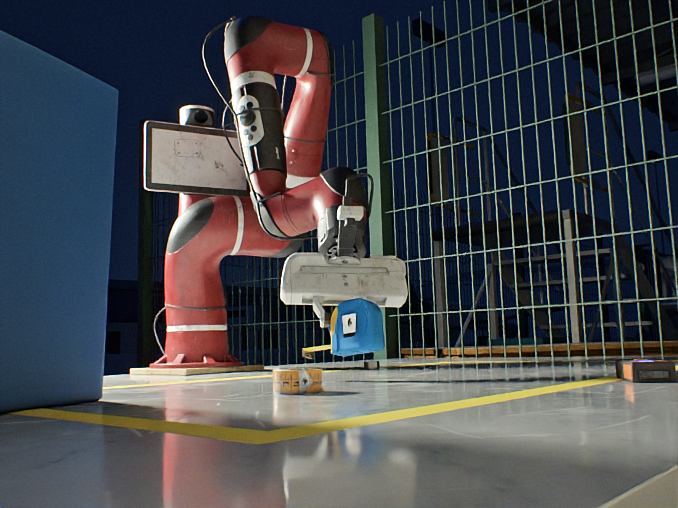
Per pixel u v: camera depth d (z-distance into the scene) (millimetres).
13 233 648
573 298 4316
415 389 801
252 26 1332
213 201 1463
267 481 287
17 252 651
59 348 696
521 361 1613
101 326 756
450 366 1452
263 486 277
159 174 1514
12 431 491
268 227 1210
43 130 689
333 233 1077
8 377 635
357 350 984
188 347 1461
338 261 1071
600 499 238
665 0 4857
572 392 691
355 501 246
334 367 1593
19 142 659
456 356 2642
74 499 262
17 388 644
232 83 1319
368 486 271
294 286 1041
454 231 4864
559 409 535
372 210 2618
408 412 545
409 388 821
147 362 3687
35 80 682
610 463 304
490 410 543
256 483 283
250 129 1255
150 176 1504
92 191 753
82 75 745
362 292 1048
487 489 259
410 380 985
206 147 1574
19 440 440
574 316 4302
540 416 492
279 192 1198
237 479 293
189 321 1472
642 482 266
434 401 638
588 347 2781
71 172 723
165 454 367
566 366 1284
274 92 1304
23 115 665
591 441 369
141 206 3800
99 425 515
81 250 732
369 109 2670
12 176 650
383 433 426
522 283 5735
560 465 303
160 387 988
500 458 325
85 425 518
